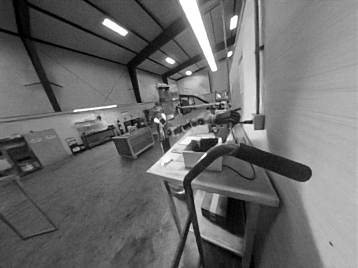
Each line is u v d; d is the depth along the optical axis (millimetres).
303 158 215
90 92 6233
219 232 697
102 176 2241
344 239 130
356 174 118
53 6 3300
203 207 804
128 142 2677
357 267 114
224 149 176
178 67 12234
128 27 5224
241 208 824
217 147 186
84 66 5933
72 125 4831
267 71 371
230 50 11588
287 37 235
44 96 4414
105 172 2402
